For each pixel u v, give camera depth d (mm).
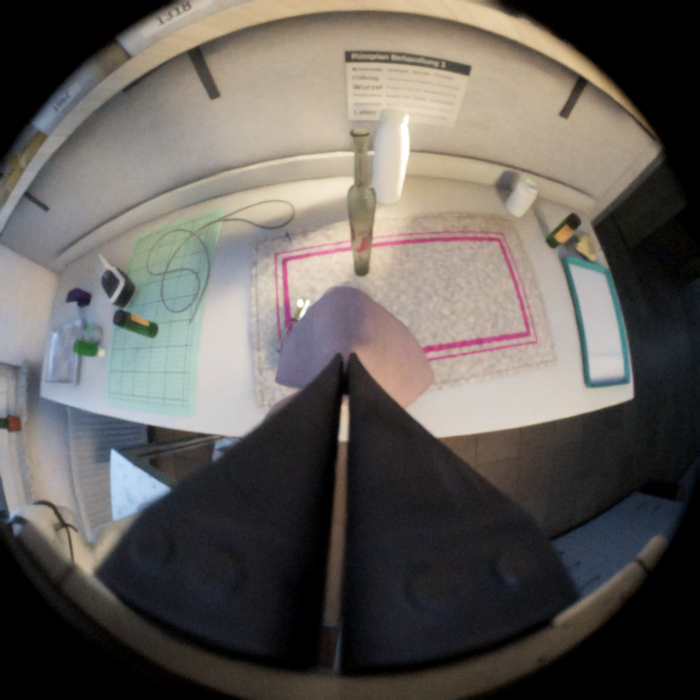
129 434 1006
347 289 180
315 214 425
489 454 1105
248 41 144
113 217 456
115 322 312
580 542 676
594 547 561
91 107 68
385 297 378
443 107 269
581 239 340
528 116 225
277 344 379
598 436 1008
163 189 428
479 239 384
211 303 410
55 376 434
